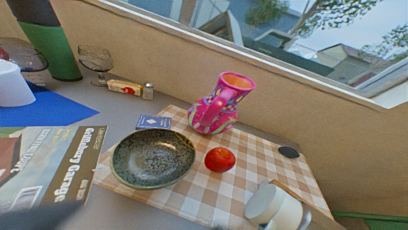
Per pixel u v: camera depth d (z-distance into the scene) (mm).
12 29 567
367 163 558
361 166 581
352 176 646
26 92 294
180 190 259
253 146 442
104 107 380
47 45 329
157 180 245
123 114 381
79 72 431
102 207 205
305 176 399
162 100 503
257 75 419
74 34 498
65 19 464
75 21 459
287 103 461
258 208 223
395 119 400
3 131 244
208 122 259
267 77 415
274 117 519
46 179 208
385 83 407
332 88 381
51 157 234
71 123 305
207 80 483
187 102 548
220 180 303
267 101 477
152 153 292
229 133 460
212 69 447
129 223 200
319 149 577
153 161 278
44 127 273
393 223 425
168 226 211
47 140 255
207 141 394
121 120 360
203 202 254
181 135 306
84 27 466
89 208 200
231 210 258
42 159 228
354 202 788
